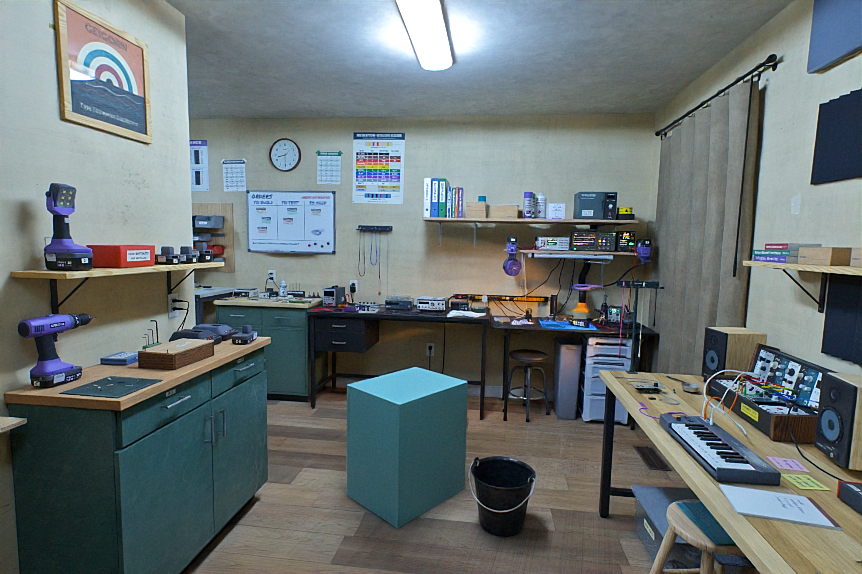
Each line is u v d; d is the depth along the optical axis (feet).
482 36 7.867
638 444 10.371
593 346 11.229
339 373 13.704
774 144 6.911
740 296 7.474
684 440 4.755
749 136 7.250
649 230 12.206
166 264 6.482
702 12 6.942
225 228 13.909
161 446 5.291
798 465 4.347
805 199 6.188
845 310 5.381
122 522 4.763
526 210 11.173
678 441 4.757
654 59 8.700
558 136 12.451
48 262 5.036
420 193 13.084
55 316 5.010
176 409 5.533
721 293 7.775
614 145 12.292
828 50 5.639
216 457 6.380
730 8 6.816
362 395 7.554
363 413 7.564
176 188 7.295
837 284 5.516
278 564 6.317
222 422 6.495
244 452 7.118
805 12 6.333
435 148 12.907
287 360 12.420
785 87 6.702
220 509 6.524
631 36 7.767
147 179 6.682
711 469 4.092
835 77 5.730
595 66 9.086
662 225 10.920
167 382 5.247
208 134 13.726
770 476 3.951
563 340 12.374
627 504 7.959
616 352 11.307
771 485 3.977
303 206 13.533
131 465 4.854
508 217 11.282
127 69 6.223
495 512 6.929
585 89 10.431
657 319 11.108
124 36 6.126
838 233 5.584
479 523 7.329
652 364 11.336
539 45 8.178
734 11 6.900
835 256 4.971
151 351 5.709
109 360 5.855
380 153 13.117
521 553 6.642
